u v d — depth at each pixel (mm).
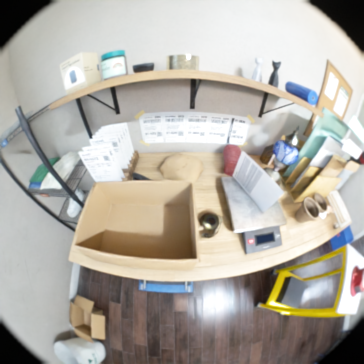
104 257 263
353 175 746
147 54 327
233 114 550
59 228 825
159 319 721
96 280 908
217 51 314
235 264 349
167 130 630
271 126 572
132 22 187
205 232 429
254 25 166
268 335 438
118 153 506
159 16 180
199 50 318
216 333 597
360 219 528
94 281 896
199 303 835
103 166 442
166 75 224
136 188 413
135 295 869
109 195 446
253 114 535
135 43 277
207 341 540
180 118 578
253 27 177
